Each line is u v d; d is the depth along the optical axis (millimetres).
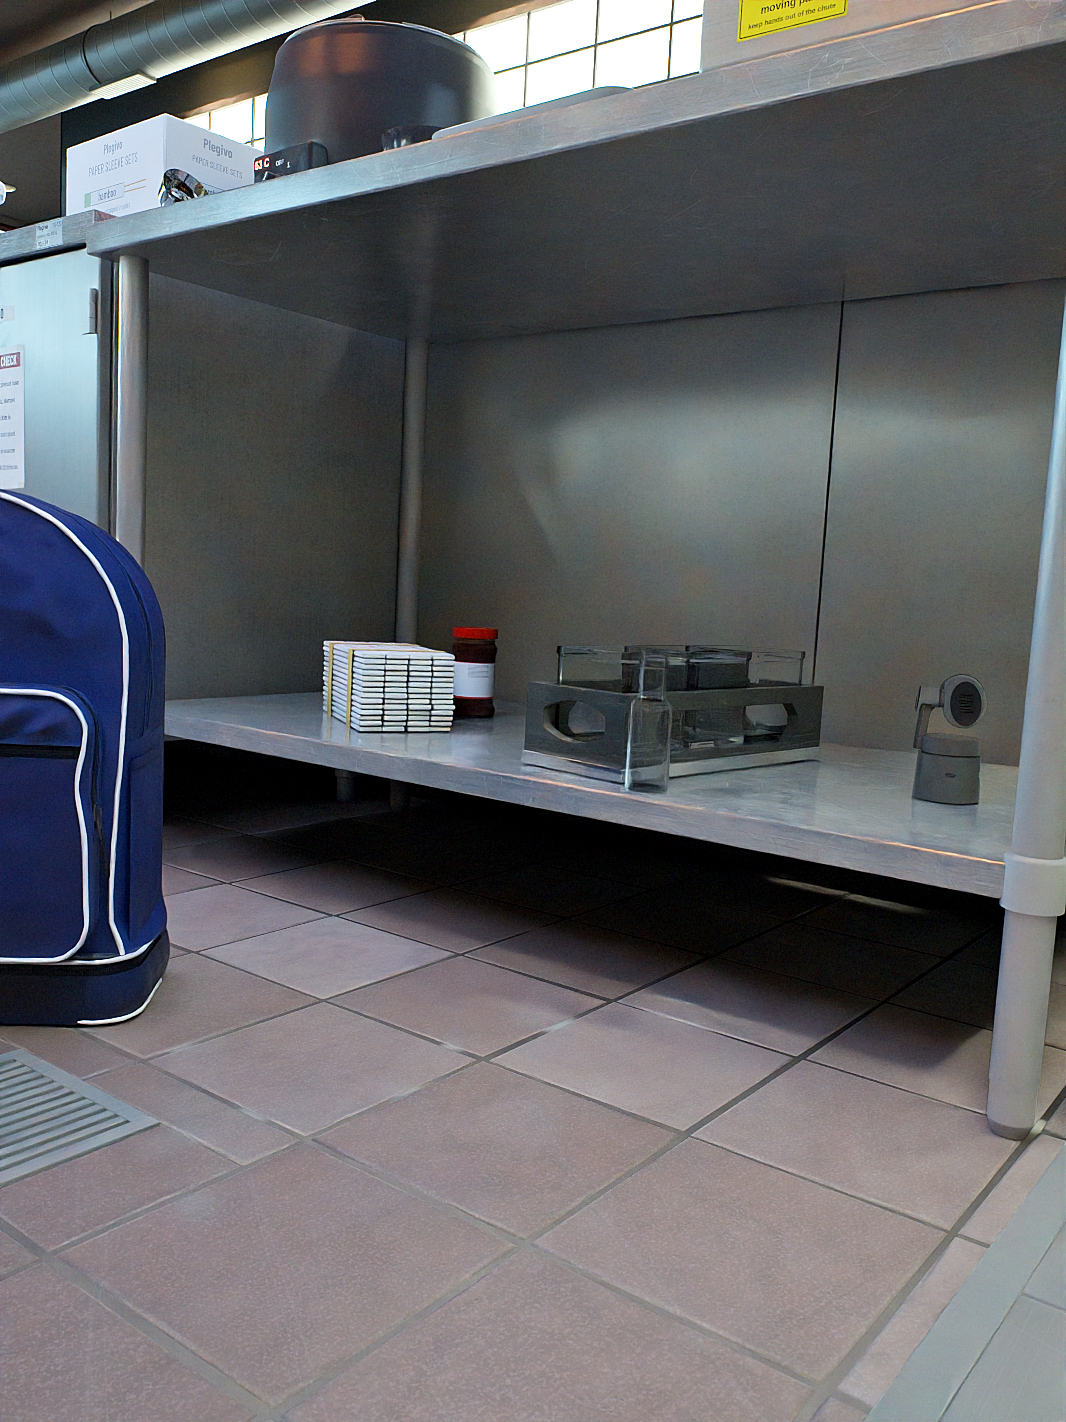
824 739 1682
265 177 1545
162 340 1708
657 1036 1115
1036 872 903
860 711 1648
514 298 1693
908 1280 739
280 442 1898
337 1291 695
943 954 1423
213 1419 587
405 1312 678
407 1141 882
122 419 1590
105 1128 880
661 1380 632
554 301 1699
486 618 2048
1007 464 1510
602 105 1073
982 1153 912
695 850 1876
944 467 1558
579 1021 1142
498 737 1501
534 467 1966
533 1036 1103
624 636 1877
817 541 1672
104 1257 716
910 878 972
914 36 901
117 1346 637
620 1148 889
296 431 1922
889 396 1597
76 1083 950
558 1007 1180
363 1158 853
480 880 1658
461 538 2071
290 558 1941
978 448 1531
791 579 1699
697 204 1238
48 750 1006
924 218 1245
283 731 1454
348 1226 764
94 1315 662
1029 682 910
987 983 1321
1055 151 1043
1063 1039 1162
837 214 1246
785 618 1708
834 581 1660
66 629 1029
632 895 1623
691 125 1027
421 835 1927
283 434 1901
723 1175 856
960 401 1541
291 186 1326
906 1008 1231
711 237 1351
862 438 1623
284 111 1577
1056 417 886
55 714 997
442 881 1637
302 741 1413
